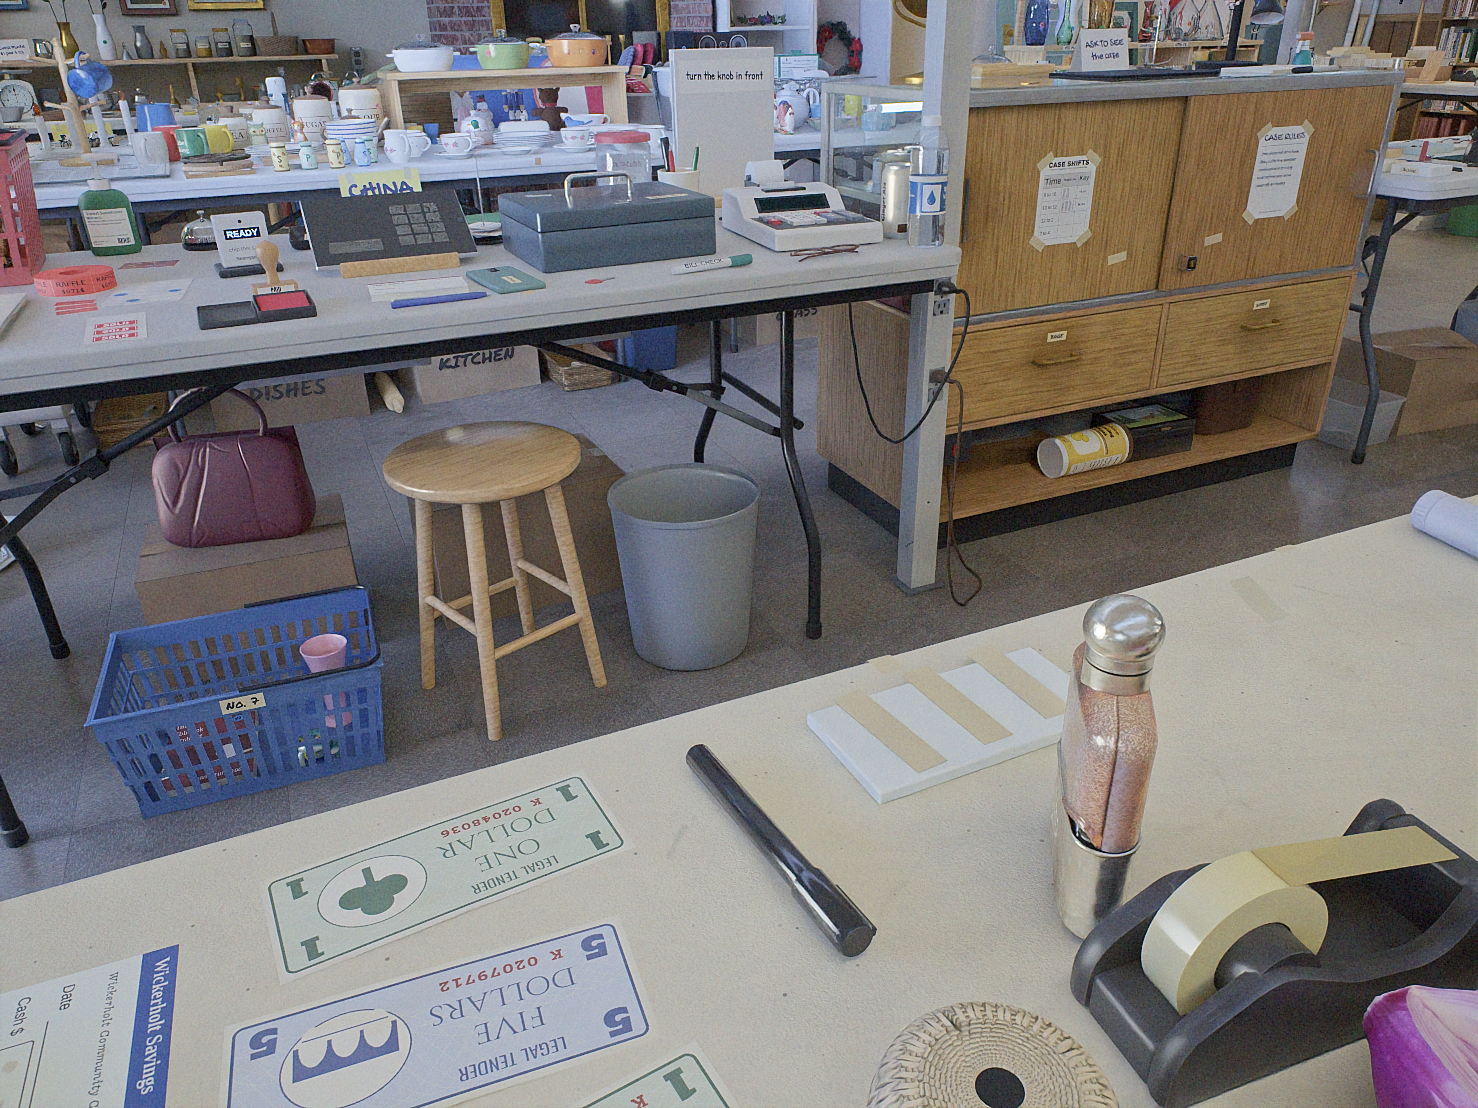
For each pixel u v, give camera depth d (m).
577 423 3.212
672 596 1.882
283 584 1.953
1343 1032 0.383
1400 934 0.410
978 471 2.539
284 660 2.012
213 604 1.916
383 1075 0.386
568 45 3.507
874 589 2.243
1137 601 0.404
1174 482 2.651
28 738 1.815
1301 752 0.546
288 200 2.914
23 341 1.325
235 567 1.905
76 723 1.852
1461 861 0.399
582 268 1.660
